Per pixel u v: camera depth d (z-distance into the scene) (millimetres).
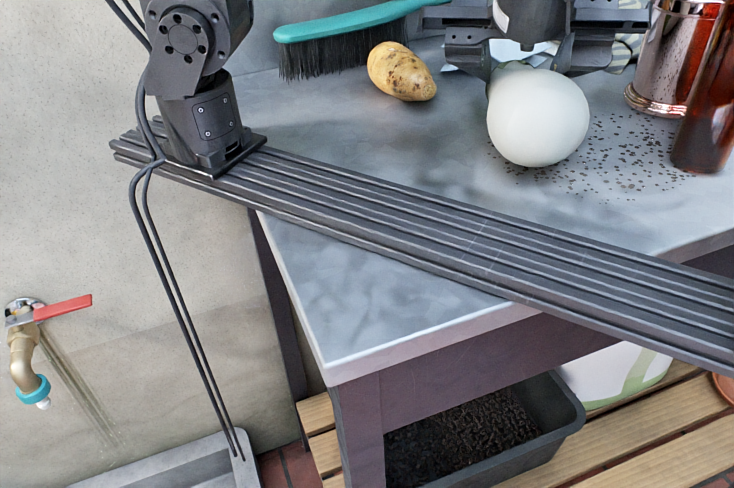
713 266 451
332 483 901
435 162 472
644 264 336
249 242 811
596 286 321
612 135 489
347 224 382
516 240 356
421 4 619
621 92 551
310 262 382
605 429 947
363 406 379
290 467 1129
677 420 952
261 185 428
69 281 740
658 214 401
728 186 422
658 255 372
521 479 889
